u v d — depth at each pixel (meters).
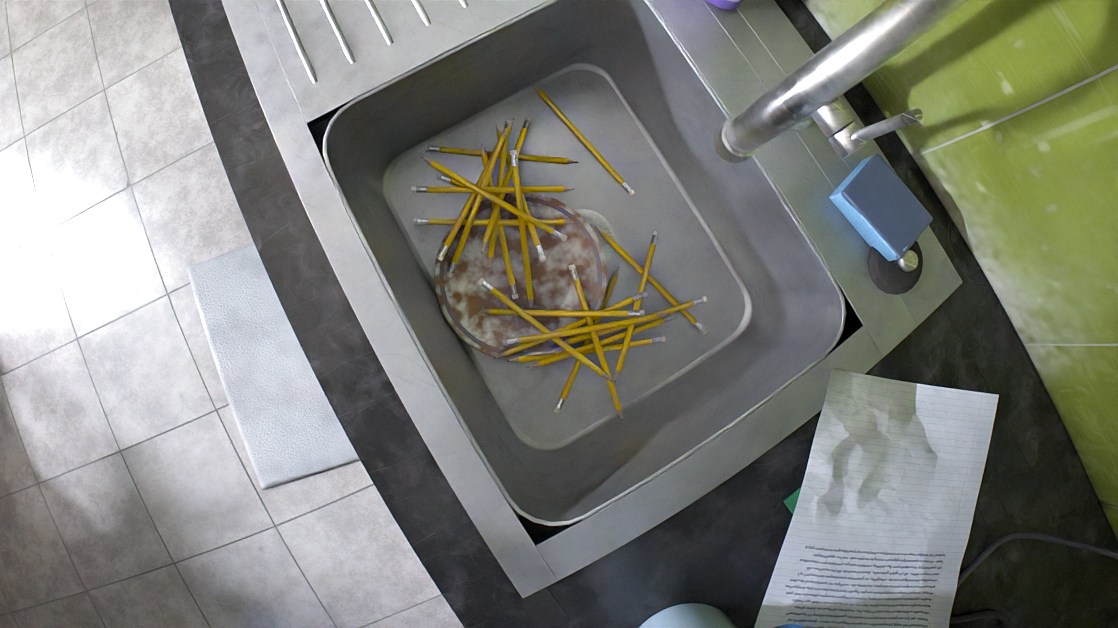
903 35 0.224
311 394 1.161
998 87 0.408
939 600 0.366
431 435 0.448
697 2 0.602
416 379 0.466
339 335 0.481
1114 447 0.364
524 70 0.713
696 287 0.674
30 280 1.220
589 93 0.765
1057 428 0.427
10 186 1.310
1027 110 0.387
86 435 1.087
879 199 0.495
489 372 0.636
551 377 0.635
